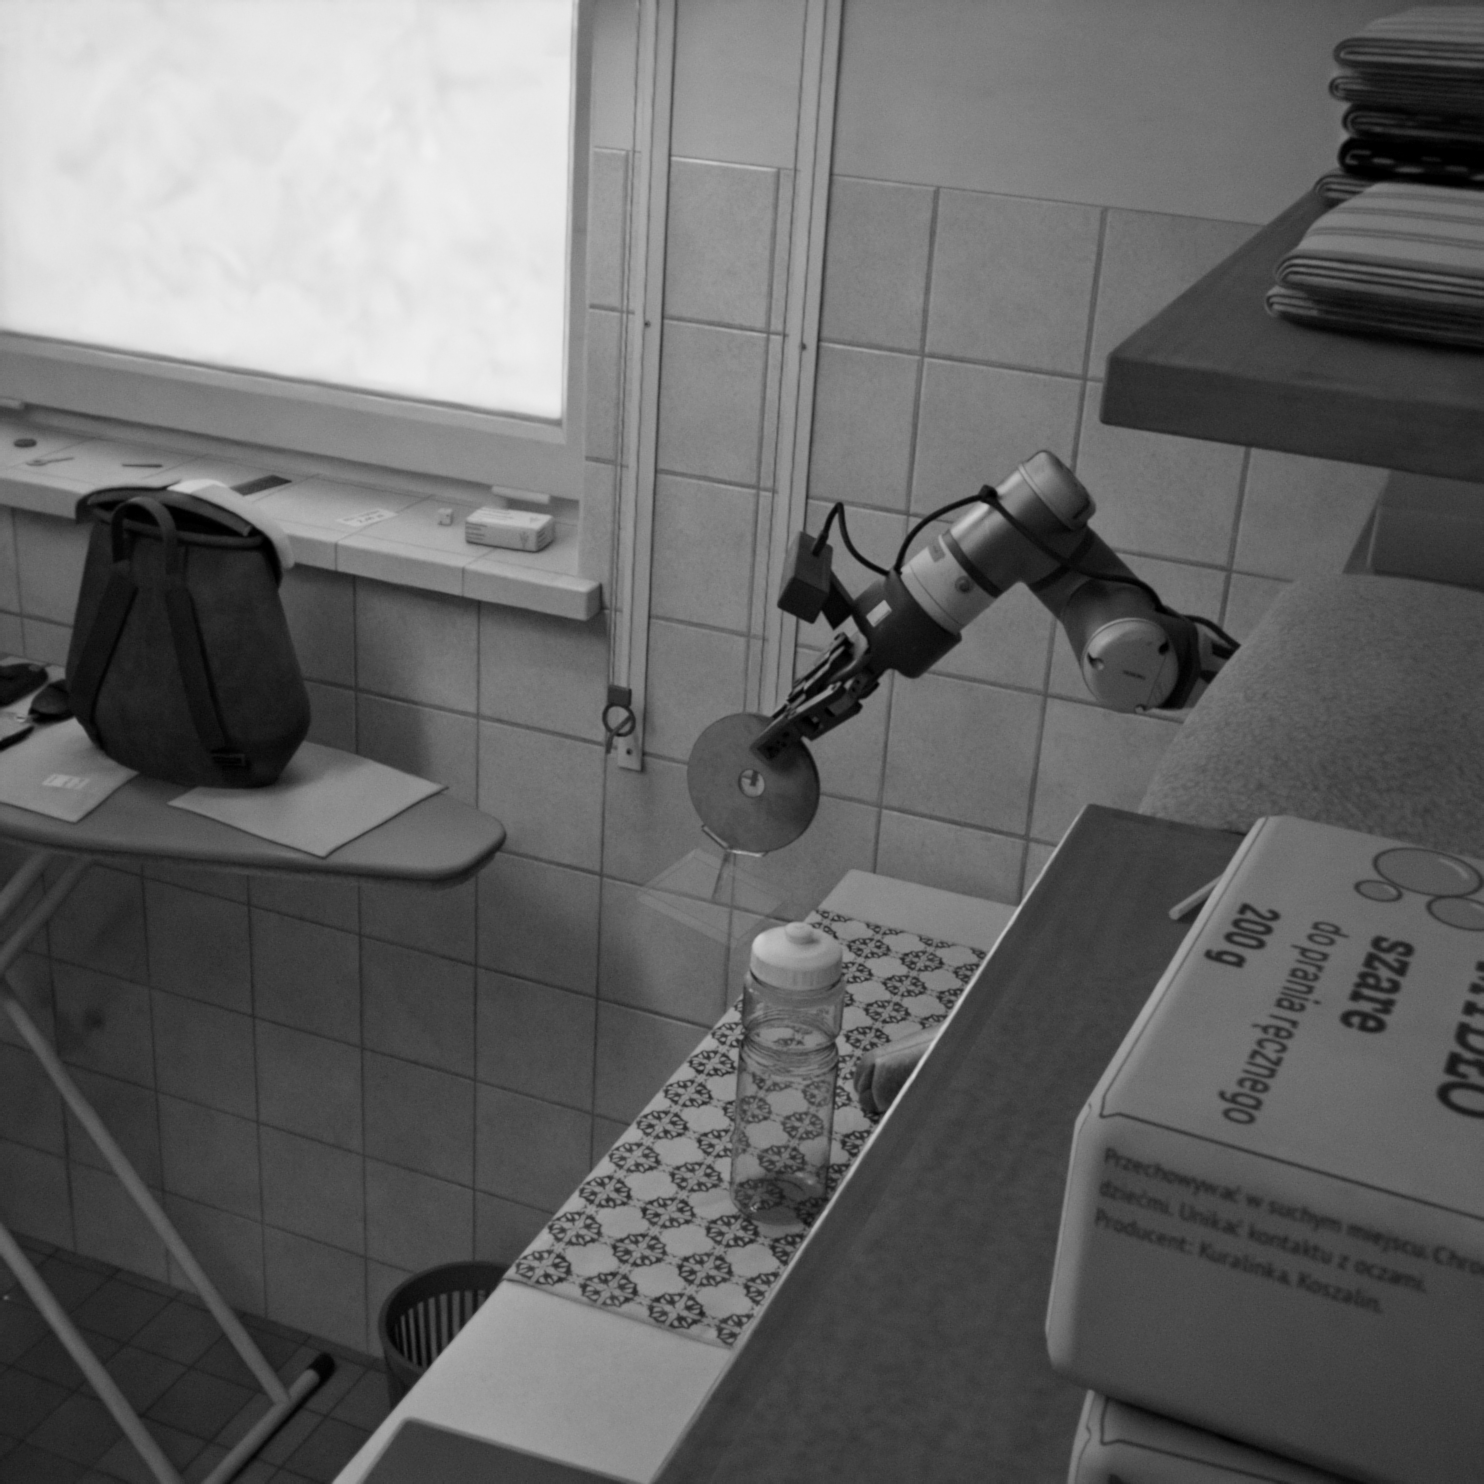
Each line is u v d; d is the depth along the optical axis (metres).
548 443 2.268
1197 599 1.895
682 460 2.046
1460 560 1.194
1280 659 0.741
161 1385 2.584
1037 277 1.848
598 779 2.215
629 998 2.300
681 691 2.138
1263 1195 0.214
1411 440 0.524
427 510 2.313
